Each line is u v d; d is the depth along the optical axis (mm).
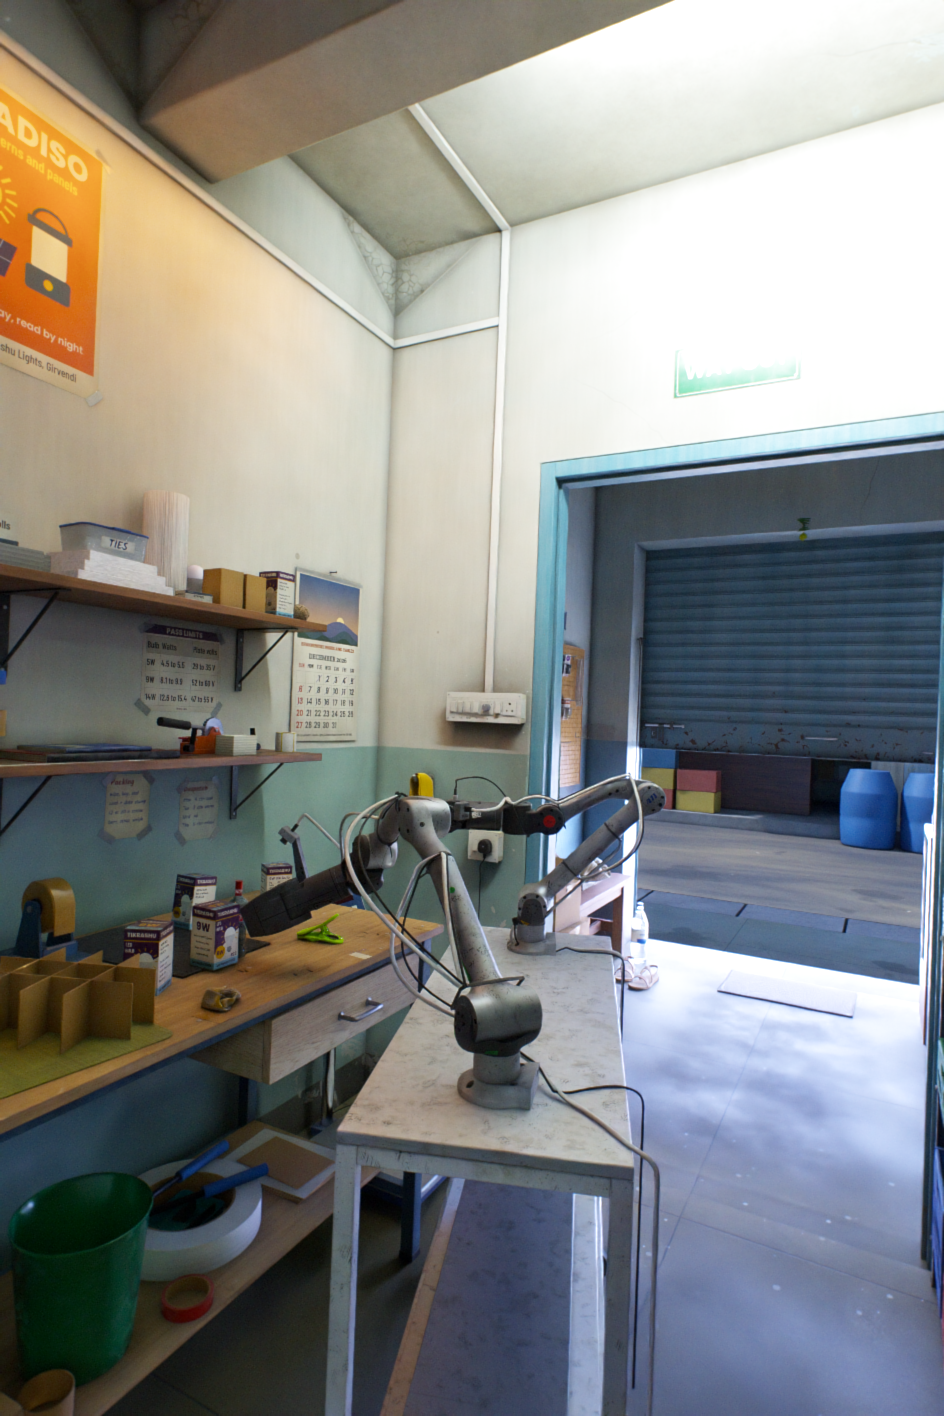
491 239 2575
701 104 2009
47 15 1620
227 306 2071
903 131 2015
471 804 1752
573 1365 1342
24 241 1590
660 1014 3542
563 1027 1317
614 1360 916
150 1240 1582
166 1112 1980
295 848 1559
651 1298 931
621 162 2227
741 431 2187
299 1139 2059
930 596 4069
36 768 1415
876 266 2037
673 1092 2804
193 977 1497
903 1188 2276
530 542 2484
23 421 1600
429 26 1525
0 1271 1581
